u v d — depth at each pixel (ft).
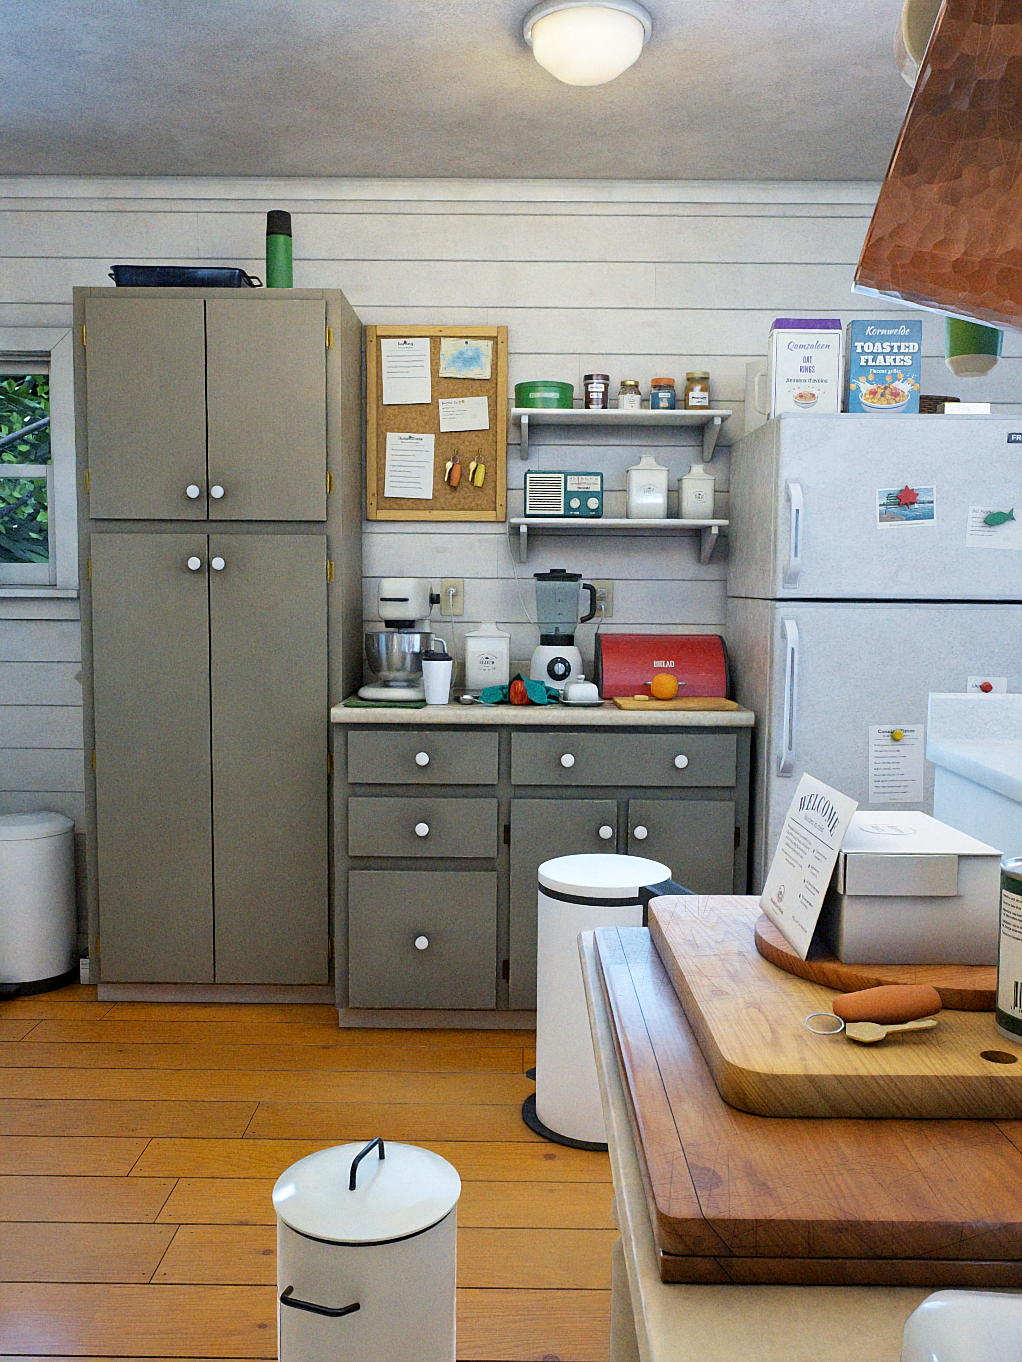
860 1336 1.777
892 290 1.560
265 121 10.207
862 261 1.514
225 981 10.938
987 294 1.488
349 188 11.641
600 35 8.059
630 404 11.546
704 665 11.087
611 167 11.257
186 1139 8.483
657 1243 1.920
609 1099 2.587
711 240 11.701
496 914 10.264
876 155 10.877
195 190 11.653
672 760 10.128
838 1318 1.820
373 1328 4.947
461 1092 9.306
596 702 10.377
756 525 10.410
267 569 10.588
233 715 10.711
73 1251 7.059
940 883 2.772
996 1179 2.029
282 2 8.099
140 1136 8.522
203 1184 7.853
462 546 11.991
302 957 10.913
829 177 11.476
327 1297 4.947
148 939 10.906
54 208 11.710
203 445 10.491
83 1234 7.243
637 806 10.166
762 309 11.768
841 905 2.816
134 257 11.755
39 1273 6.833
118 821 10.807
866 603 9.585
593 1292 6.699
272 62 9.040
